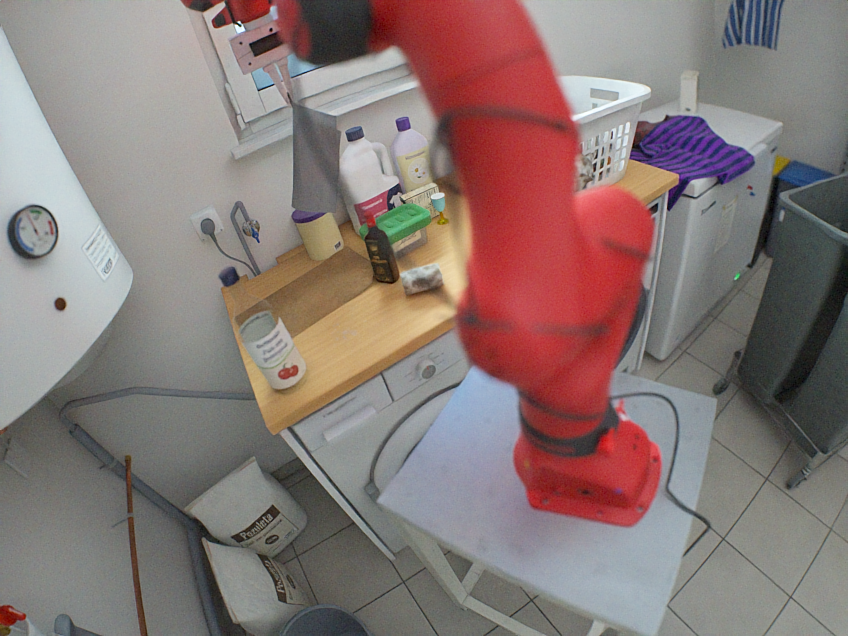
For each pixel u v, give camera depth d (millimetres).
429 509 572
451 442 652
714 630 861
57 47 653
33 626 434
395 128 1220
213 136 962
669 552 435
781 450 1190
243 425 1433
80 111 752
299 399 754
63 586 647
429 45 270
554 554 479
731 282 1751
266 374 733
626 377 660
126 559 938
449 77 276
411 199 1104
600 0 1350
